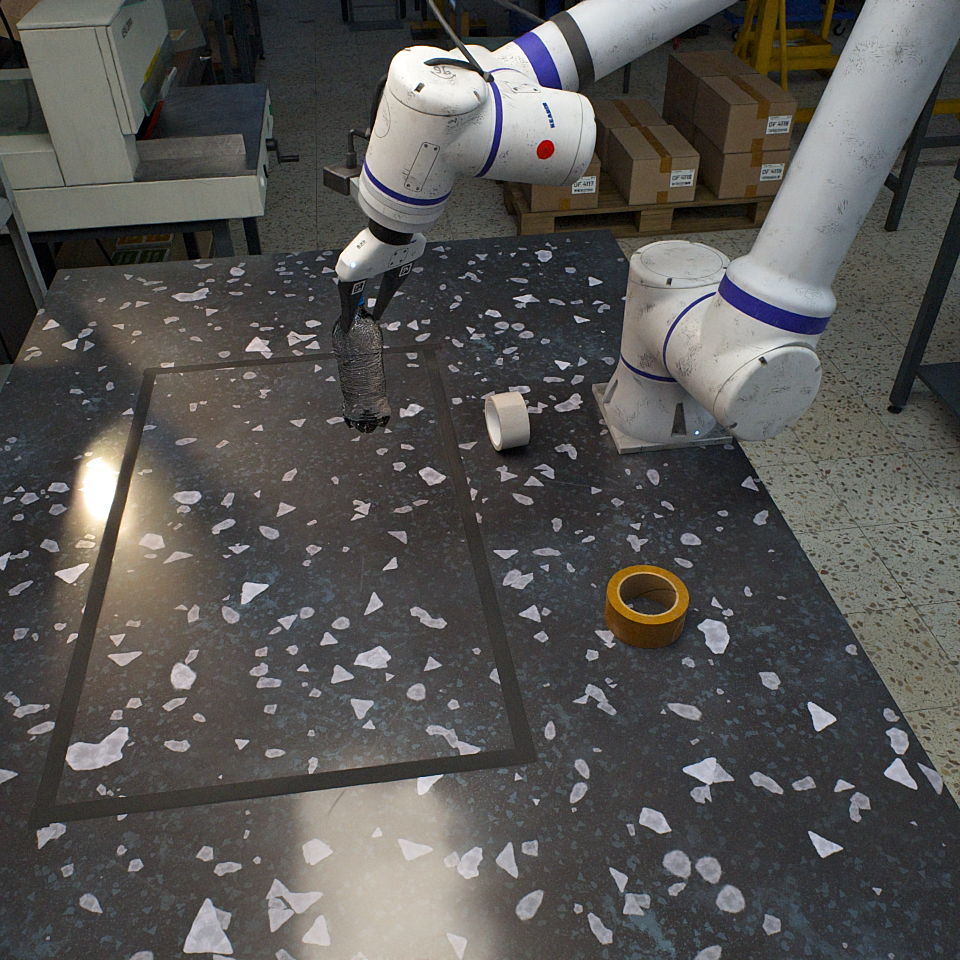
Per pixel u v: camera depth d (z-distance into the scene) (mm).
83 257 3477
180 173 2169
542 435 1559
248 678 1167
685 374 1326
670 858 973
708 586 1280
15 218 2012
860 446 2806
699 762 1063
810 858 971
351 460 1514
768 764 1059
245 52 5060
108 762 1074
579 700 1133
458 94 886
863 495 2628
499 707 1127
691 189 3879
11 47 3282
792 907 931
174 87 2969
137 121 2104
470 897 944
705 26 6407
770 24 4780
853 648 1190
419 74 884
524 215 3843
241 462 1514
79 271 2065
